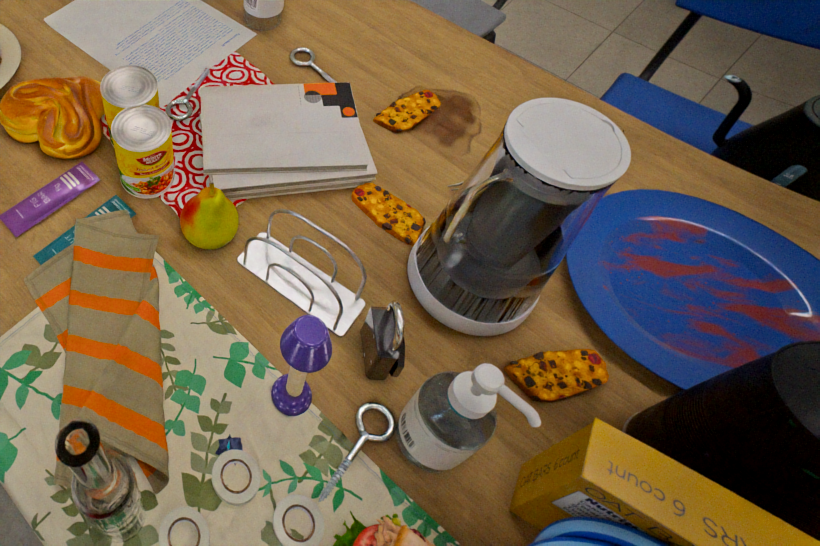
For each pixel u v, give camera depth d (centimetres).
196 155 88.0
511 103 93.0
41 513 61.7
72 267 77.2
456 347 71.2
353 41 101.6
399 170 86.0
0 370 70.3
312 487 62.9
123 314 73.6
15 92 89.7
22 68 99.1
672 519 48.5
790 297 73.6
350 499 62.3
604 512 51.8
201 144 89.1
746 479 53.4
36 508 62.0
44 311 74.3
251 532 60.6
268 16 100.7
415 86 95.3
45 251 78.2
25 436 66.1
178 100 93.3
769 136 107.2
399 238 79.3
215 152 82.5
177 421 66.8
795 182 106.1
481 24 146.9
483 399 53.2
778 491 52.0
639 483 49.7
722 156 113.5
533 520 60.3
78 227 77.7
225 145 83.2
